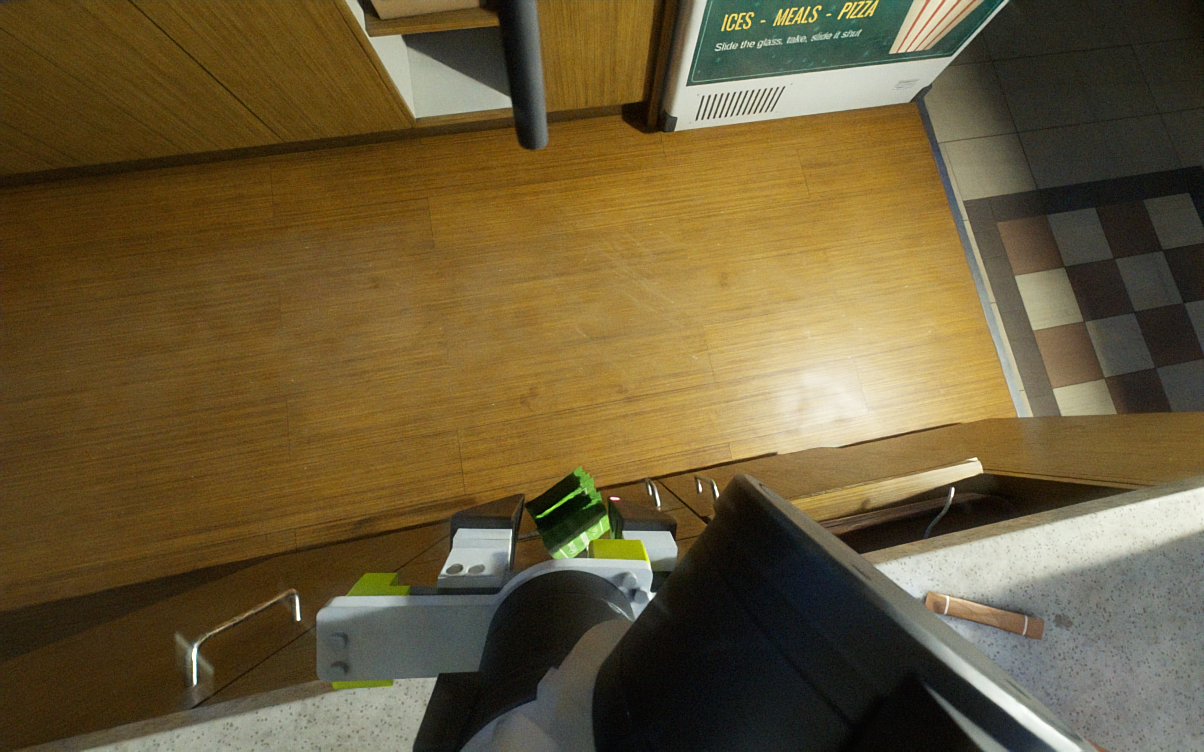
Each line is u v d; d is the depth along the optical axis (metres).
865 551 0.581
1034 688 0.334
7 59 0.862
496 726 0.091
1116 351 1.386
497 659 0.114
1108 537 0.358
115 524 1.107
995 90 1.521
